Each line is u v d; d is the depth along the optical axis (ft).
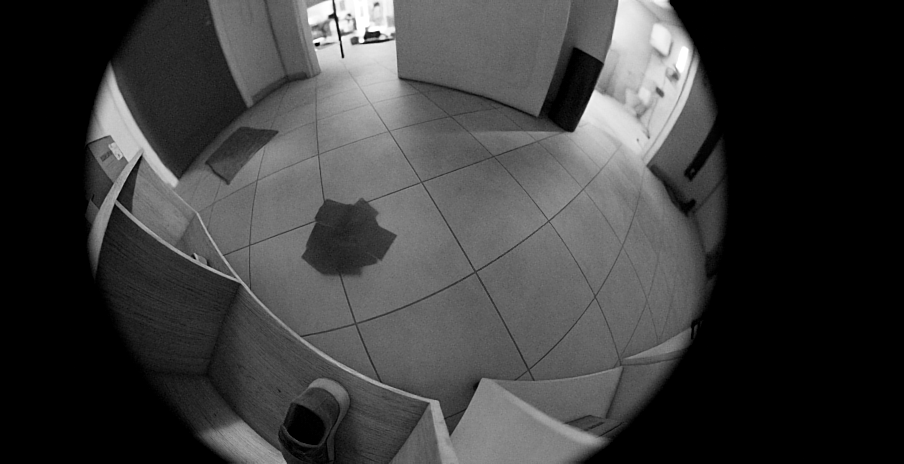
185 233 1.154
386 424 0.449
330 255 1.435
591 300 0.942
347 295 1.239
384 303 1.204
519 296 1.142
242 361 0.563
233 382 0.409
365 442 0.338
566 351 0.737
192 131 2.441
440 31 2.476
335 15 4.469
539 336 0.901
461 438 0.295
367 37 9.425
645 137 3.175
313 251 1.459
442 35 2.524
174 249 0.437
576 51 1.523
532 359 0.794
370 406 0.533
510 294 1.165
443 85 3.361
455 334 1.034
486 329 1.027
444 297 1.213
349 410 0.501
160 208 0.794
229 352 0.570
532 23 1.549
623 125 3.300
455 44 2.552
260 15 2.625
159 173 1.662
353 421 0.448
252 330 0.740
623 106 5.172
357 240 1.522
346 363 0.906
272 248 1.461
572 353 0.702
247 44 2.884
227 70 2.752
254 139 2.700
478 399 0.482
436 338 1.028
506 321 1.039
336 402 0.466
